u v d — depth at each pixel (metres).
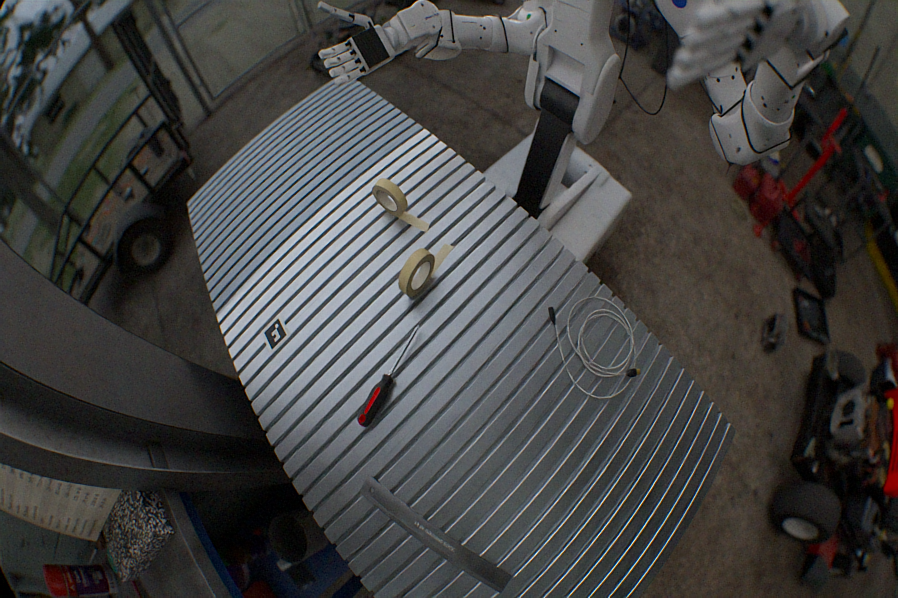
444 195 0.715
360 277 0.632
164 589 0.232
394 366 0.542
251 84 2.332
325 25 2.714
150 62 1.145
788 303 1.351
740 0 0.107
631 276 1.445
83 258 1.149
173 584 0.242
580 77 0.667
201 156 1.960
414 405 0.534
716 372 1.235
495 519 0.456
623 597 0.385
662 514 0.435
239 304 0.613
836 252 1.312
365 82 2.120
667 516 0.433
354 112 0.846
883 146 1.034
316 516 0.452
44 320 0.156
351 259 0.657
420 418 0.525
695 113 2.019
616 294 1.410
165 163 1.370
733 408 1.157
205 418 0.517
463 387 0.557
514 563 0.424
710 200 1.646
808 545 0.733
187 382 0.527
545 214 1.040
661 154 1.788
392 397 0.540
